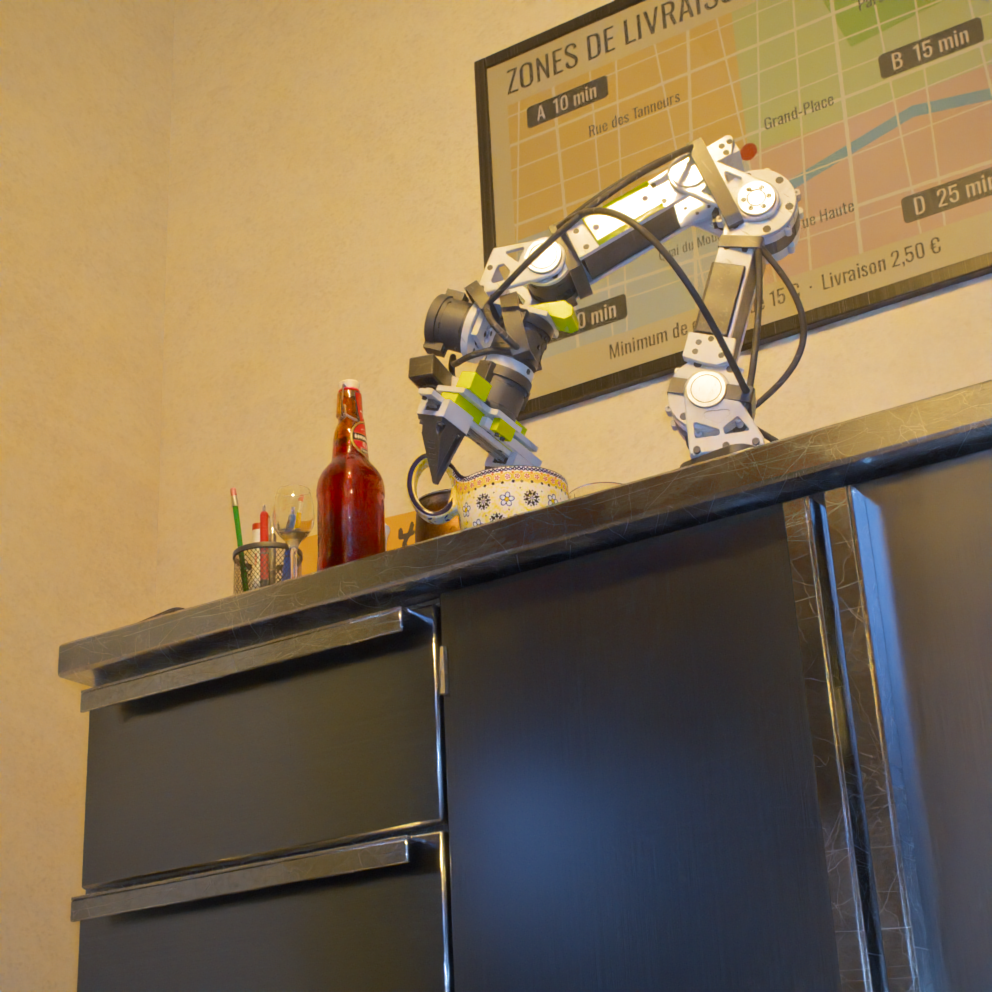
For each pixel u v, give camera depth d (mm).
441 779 1688
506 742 1655
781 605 1542
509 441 1866
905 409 1492
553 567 1687
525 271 1891
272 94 3043
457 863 1643
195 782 1857
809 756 1484
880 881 1384
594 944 1540
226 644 1888
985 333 2165
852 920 1387
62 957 2460
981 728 1411
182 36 3234
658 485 1605
